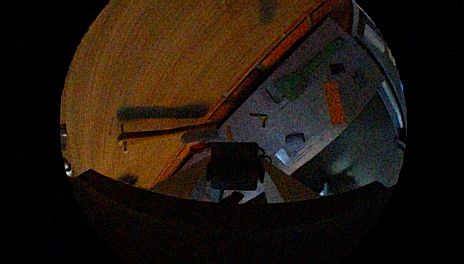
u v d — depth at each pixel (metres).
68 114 0.104
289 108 0.458
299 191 0.077
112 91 0.164
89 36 0.068
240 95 0.512
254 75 0.456
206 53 0.234
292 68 0.443
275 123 0.483
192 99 0.316
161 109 0.276
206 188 0.639
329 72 0.385
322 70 0.396
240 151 0.128
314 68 0.389
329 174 1.115
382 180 0.775
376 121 0.863
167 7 0.125
